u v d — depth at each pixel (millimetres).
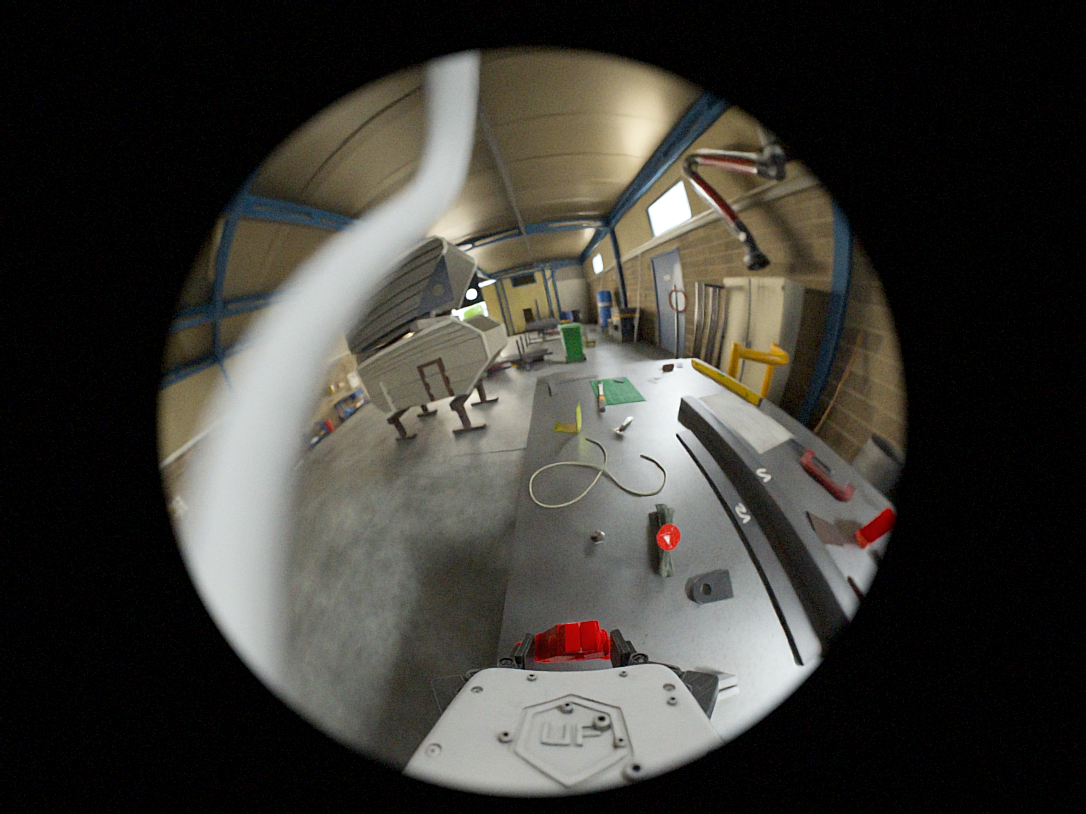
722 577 167
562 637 68
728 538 225
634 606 207
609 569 287
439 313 2377
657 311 3912
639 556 289
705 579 183
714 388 713
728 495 296
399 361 2065
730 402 586
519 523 433
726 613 114
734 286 1109
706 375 844
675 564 243
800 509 147
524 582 301
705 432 486
